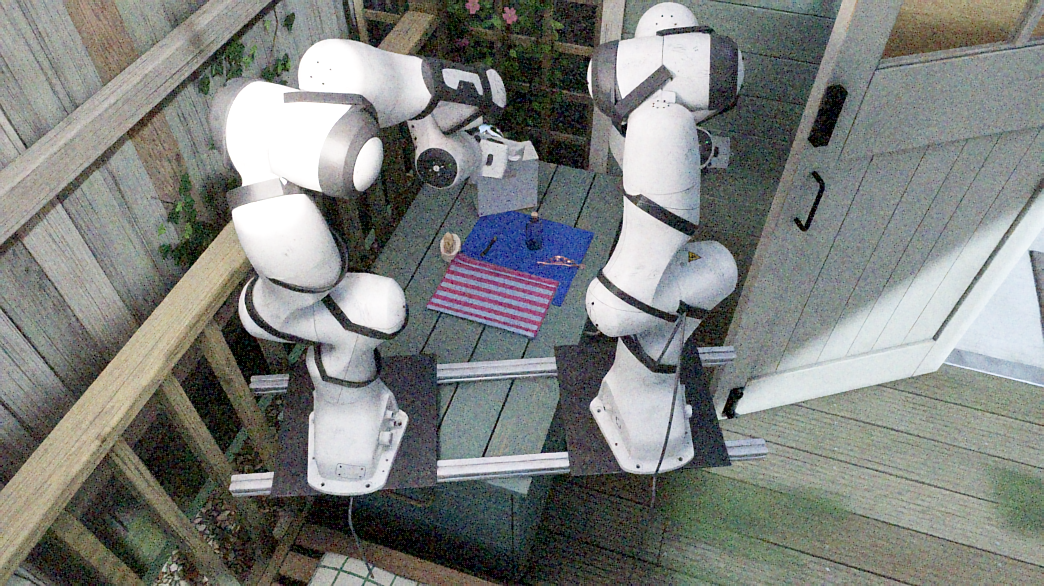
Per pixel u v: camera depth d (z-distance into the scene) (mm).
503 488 1351
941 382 2160
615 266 1113
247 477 1329
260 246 894
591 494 1930
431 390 1443
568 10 3583
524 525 1552
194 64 1476
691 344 1517
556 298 1645
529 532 1669
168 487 1799
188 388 1709
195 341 1752
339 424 1275
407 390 1443
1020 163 1548
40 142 1220
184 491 1867
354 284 1106
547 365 1490
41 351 1355
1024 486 1948
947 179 1528
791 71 1704
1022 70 1325
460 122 1217
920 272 1771
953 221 1646
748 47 1695
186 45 1442
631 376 1285
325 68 897
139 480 1159
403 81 1003
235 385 1358
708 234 2138
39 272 1294
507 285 1665
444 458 1387
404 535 1736
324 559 1500
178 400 1206
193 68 1476
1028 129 1472
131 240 1490
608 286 1105
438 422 1438
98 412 1049
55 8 1205
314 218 922
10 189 1151
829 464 1990
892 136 1371
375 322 1102
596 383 1454
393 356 1497
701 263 1138
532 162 1740
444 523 1601
